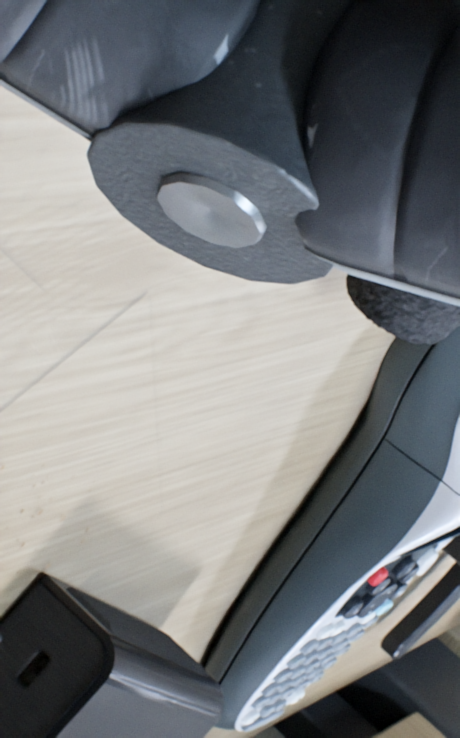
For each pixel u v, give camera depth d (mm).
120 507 510
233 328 489
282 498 602
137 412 479
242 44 111
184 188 113
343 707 872
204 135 108
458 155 106
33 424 440
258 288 484
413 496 598
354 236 110
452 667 921
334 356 556
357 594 624
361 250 111
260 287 485
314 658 642
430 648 925
